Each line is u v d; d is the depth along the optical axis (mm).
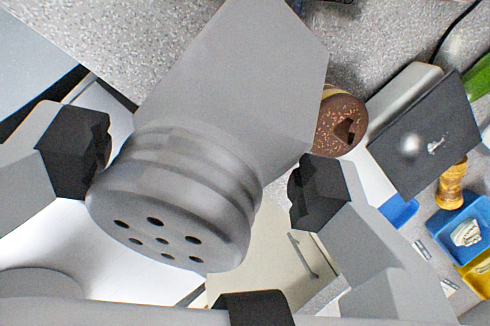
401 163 395
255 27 89
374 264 70
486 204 587
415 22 393
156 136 64
